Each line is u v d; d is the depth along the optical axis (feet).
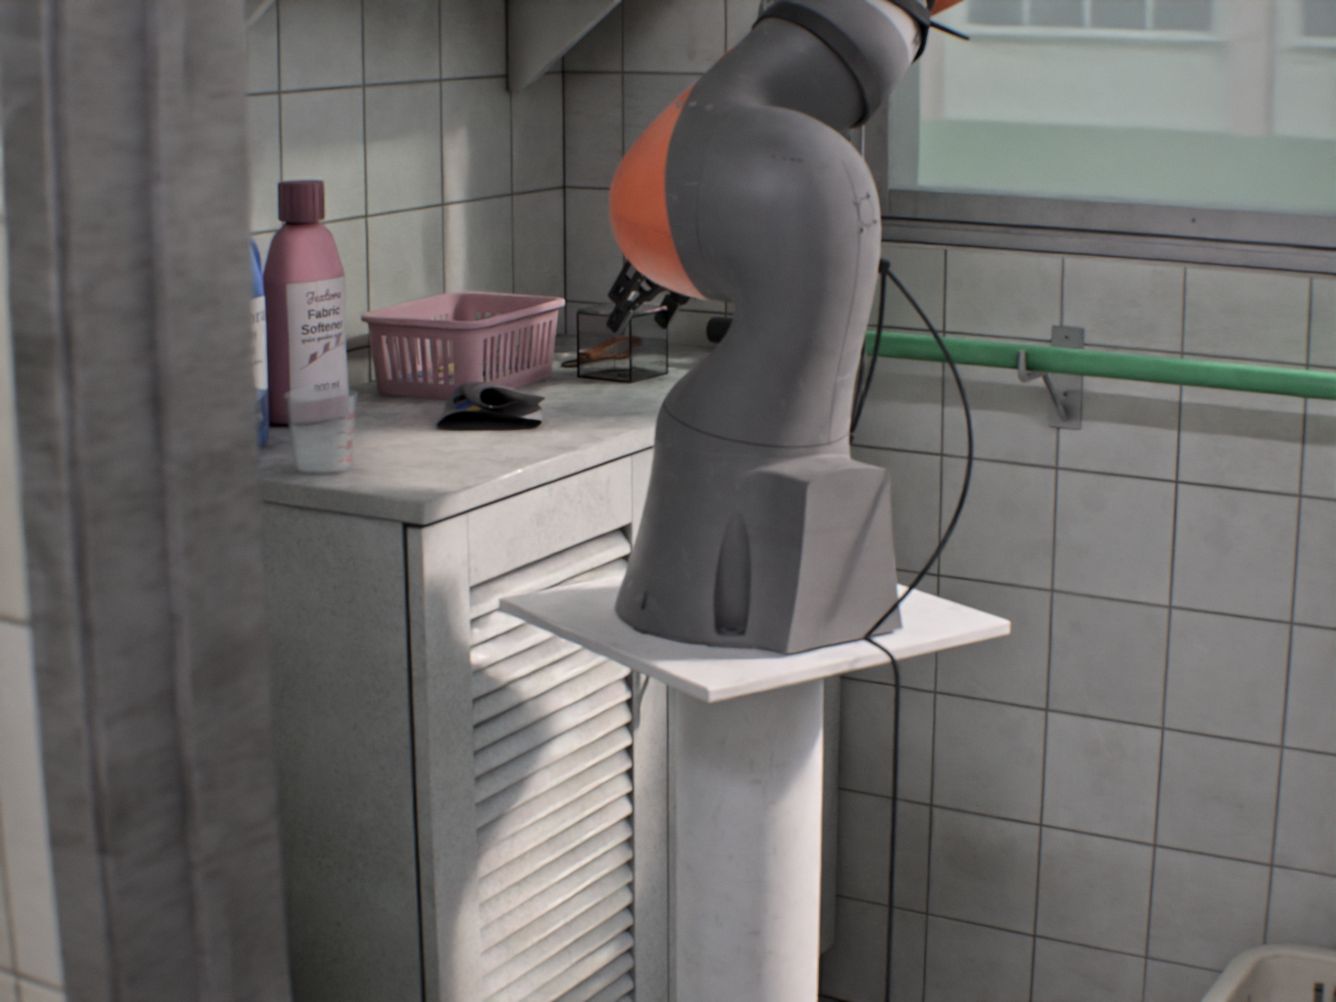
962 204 8.665
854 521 6.062
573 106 9.303
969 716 8.917
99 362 3.344
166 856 3.600
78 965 3.558
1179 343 8.154
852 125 6.557
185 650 3.548
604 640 6.188
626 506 7.443
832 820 9.202
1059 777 8.761
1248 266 8.072
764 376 6.039
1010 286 8.460
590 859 7.512
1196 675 8.376
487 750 6.921
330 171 8.029
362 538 6.558
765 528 6.084
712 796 6.421
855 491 6.044
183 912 3.651
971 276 8.536
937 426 8.738
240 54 3.539
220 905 3.684
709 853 6.467
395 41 8.269
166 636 3.548
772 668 5.926
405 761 6.646
